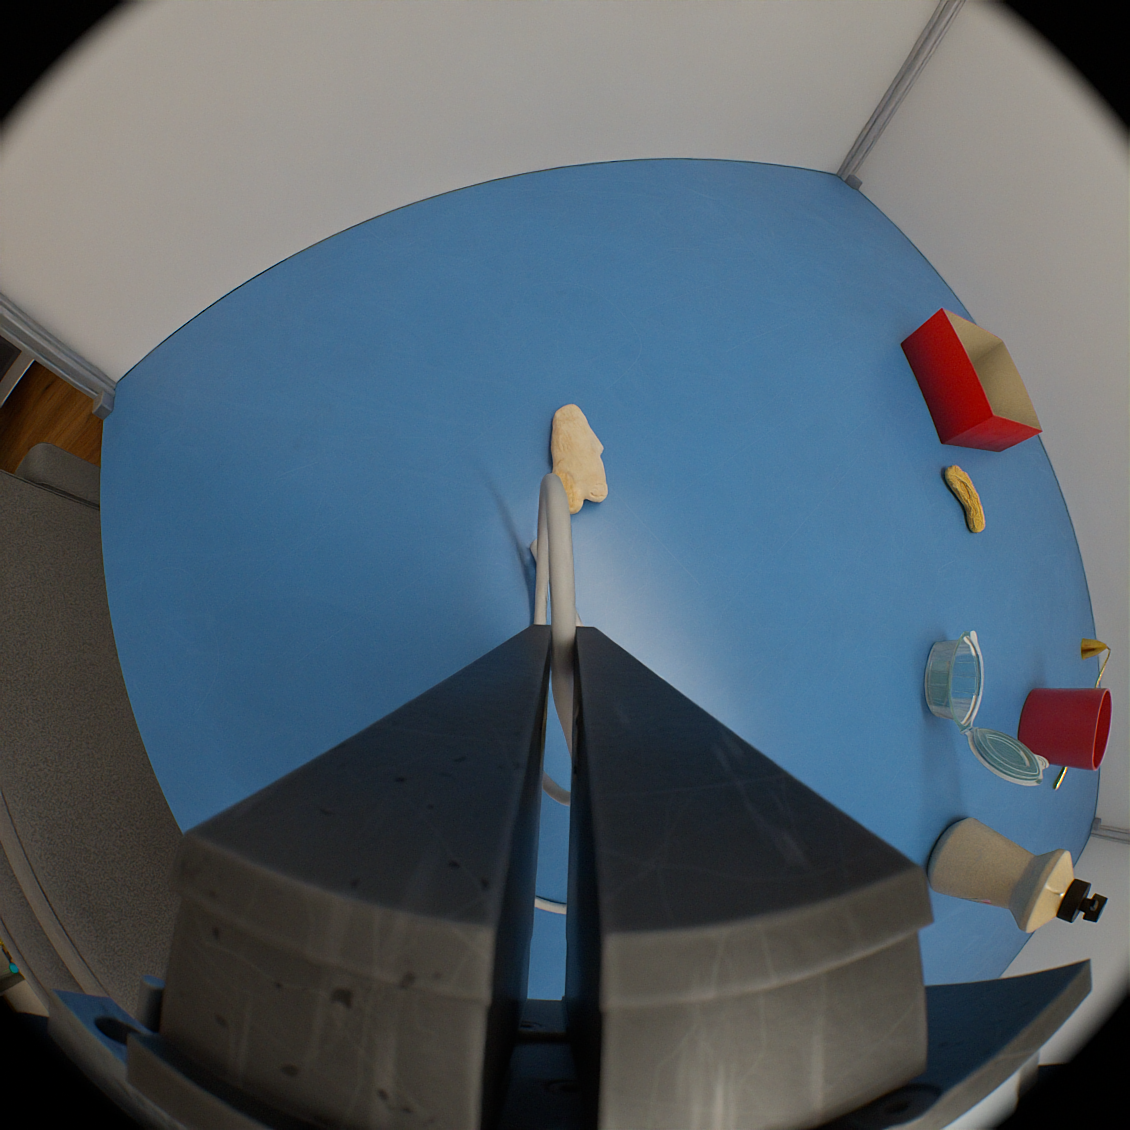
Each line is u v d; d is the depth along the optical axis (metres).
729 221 0.288
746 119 0.257
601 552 0.221
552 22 0.127
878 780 0.206
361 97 0.145
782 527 0.232
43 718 0.273
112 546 0.197
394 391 0.231
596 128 0.250
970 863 0.152
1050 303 0.189
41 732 0.257
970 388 0.213
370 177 0.221
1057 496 0.281
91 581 0.503
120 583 0.193
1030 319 0.231
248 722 0.189
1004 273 0.232
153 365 0.225
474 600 0.212
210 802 0.175
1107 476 0.198
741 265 0.275
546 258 0.259
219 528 0.207
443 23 0.107
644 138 0.274
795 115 0.247
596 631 0.100
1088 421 0.206
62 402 0.975
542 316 0.247
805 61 0.162
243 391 0.225
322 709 0.195
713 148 0.300
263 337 0.234
